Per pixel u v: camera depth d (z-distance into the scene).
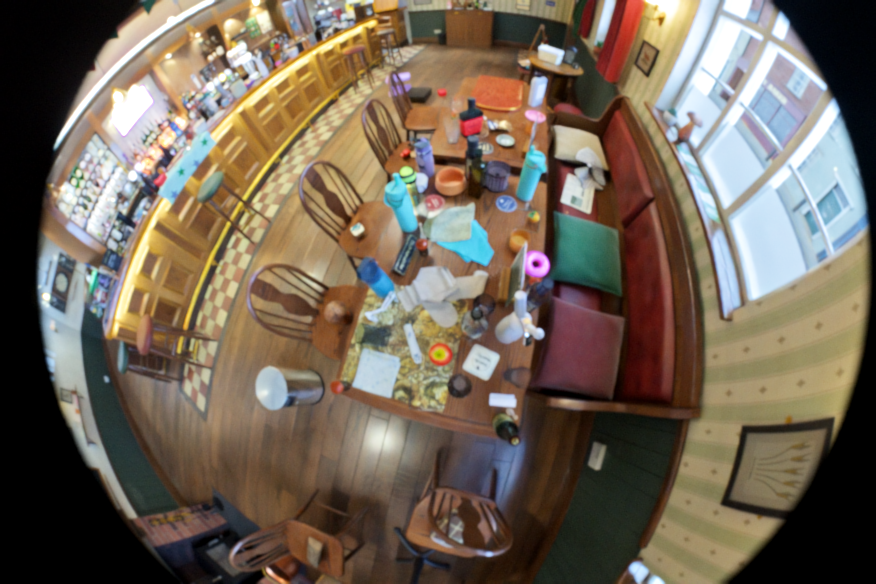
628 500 0.534
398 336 0.792
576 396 0.960
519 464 1.153
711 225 0.565
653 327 0.780
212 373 1.347
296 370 1.217
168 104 1.307
